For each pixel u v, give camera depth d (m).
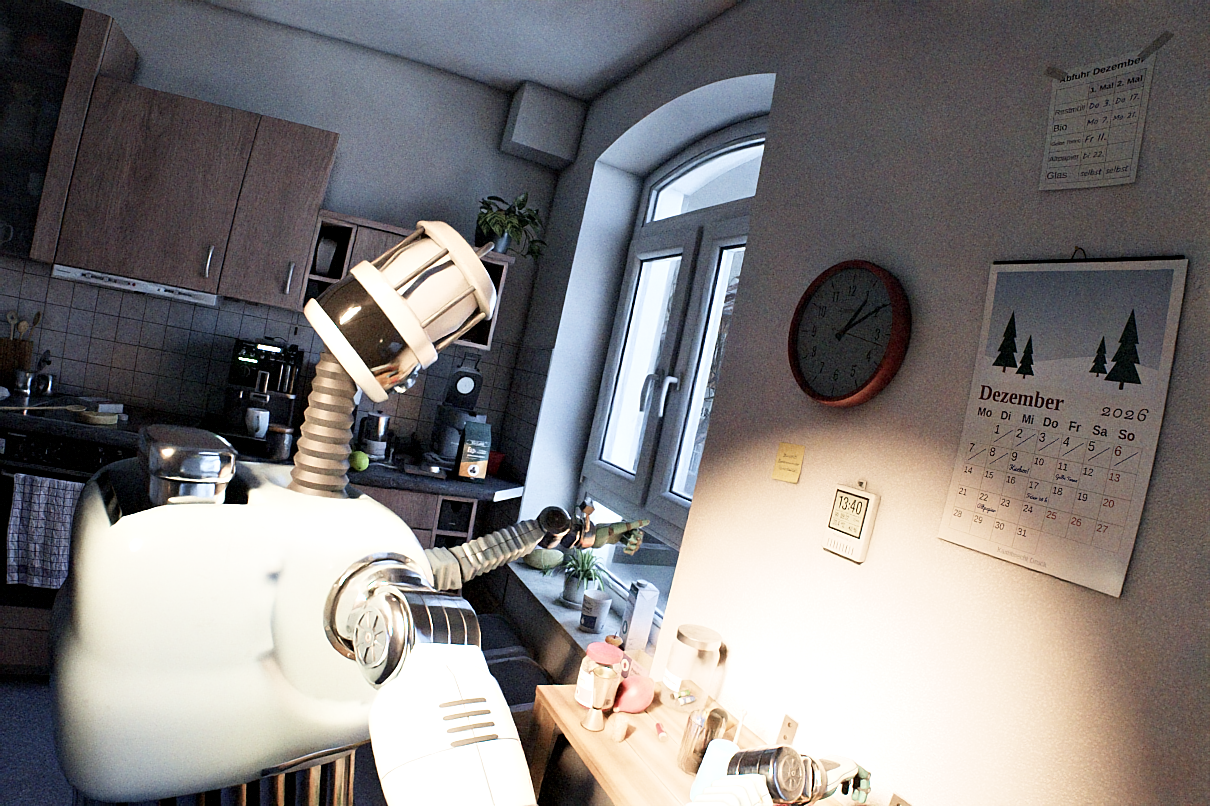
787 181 1.387
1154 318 0.657
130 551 0.444
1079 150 0.767
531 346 2.742
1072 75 0.781
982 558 0.844
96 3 1.899
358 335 0.626
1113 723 0.625
